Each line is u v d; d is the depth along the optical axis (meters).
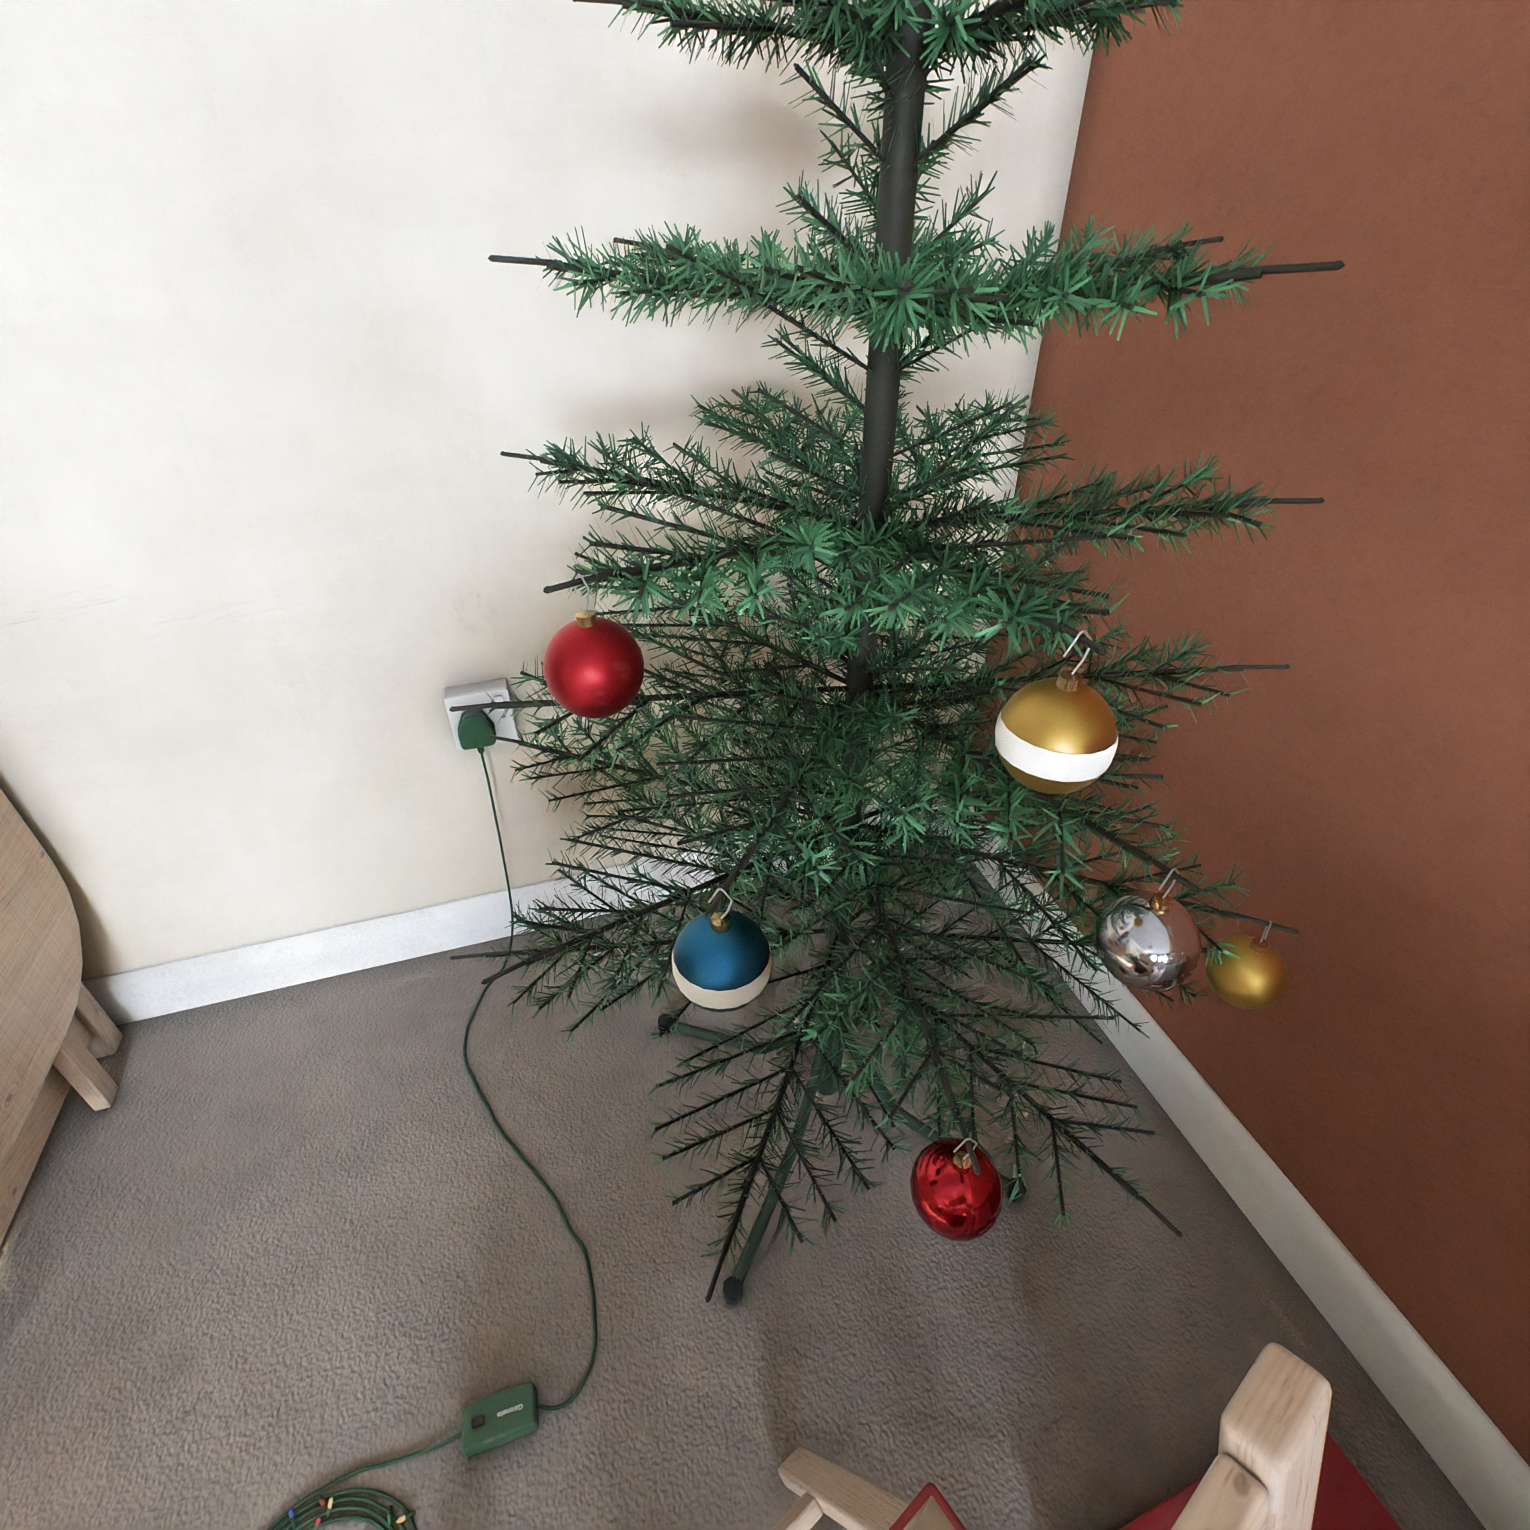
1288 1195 0.915
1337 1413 0.820
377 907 1.274
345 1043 1.201
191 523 0.899
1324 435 0.729
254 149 0.745
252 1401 0.844
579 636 0.444
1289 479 0.770
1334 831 0.790
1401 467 0.670
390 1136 1.081
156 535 0.895
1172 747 0.982
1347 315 0.691
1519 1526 0.710
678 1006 1.250
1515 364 0.583
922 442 0.582
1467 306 0.605
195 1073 1.163
